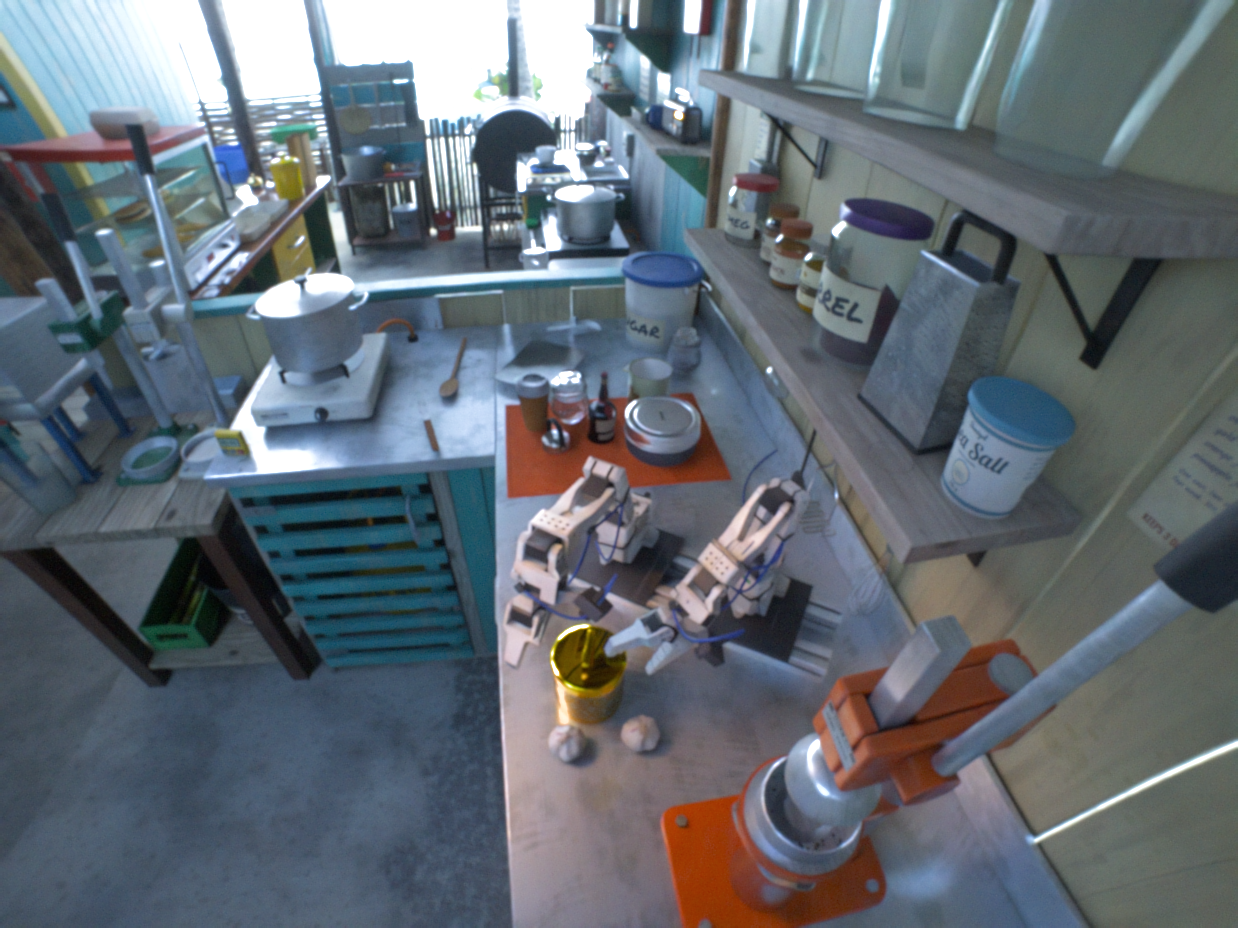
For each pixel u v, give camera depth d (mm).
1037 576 604
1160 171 432
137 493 1292
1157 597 246
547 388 1243
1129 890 500
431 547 1449
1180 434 436
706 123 1749
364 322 1613
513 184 3879
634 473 1211
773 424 1291
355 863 1334
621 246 2534
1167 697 458
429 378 1464
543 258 2627
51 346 1210
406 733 1627
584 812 701
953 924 597
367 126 4174
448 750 1598
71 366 1265
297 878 1293
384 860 1347
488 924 1253
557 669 746
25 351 1143
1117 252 330
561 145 4635
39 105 2582
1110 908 520
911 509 536
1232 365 397
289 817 1404
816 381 705
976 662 403
